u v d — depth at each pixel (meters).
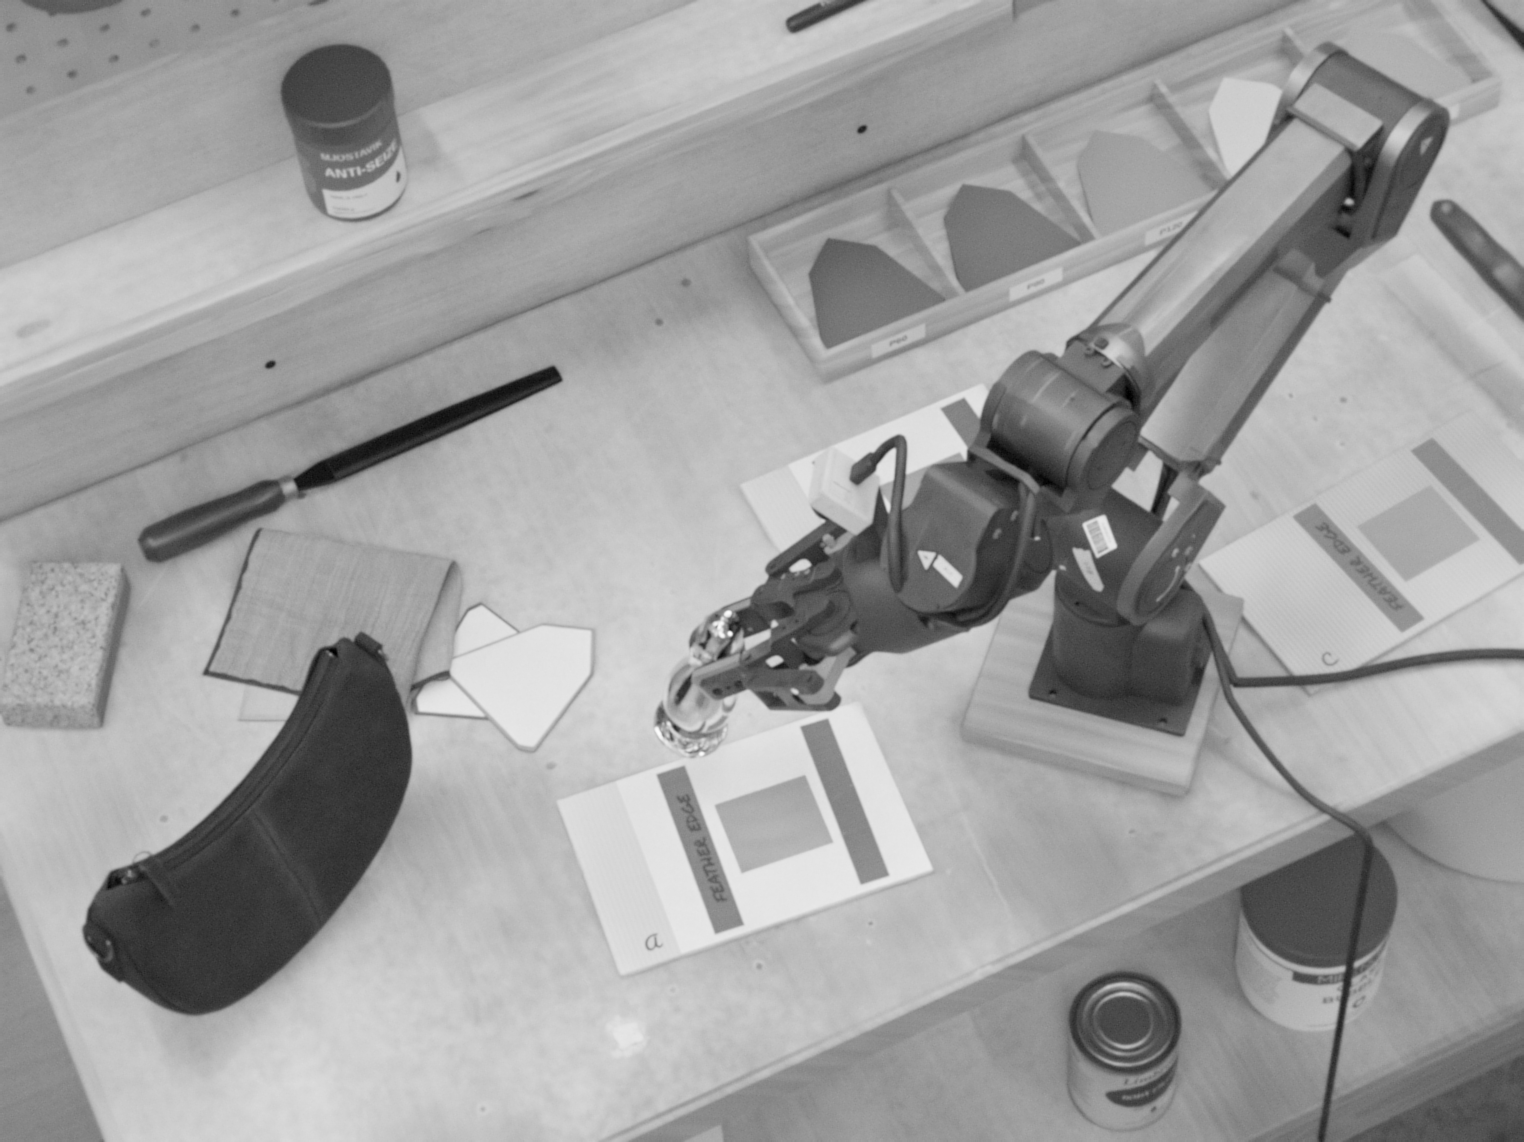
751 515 2.270
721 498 2.279
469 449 2.315
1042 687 2.149
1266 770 2.135
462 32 2.166
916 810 2.133
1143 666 2.112
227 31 2.048
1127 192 2.397
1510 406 2.285
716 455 2.300
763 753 2.157
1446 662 2.173
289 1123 2.034
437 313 2.352
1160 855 2.104
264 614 2.236
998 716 2.145
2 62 1.989
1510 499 2.236
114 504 2.306
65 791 2.177
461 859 2.132
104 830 2.159
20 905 2.131
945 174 2.407
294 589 2.240
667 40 2.218
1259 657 2.183
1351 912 2.659
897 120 2.416
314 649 2.221
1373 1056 2.725
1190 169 2.412
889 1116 2.720
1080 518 2.043
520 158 2.167
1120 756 2.123
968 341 2.343
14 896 2.135
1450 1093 2.922
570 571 2.252
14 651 2.205
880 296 2.357
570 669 2.204
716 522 2.268
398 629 2.205
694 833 2.126
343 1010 2.076
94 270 2.134
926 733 2.165
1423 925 2.790
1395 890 2.667
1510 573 2.203
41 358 2.077
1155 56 2.491
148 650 2.236
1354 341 2.324
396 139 2.116
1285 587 2.206
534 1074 2.044
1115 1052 2.632
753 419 2.316
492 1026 2.064
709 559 2.251
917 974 2.067
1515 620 2.188
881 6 2.224
